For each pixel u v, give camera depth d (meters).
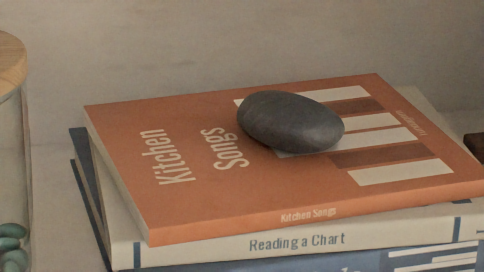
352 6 0.832
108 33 0.793
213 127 0.720
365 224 0.642
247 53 0.827
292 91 0.775
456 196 0.667
